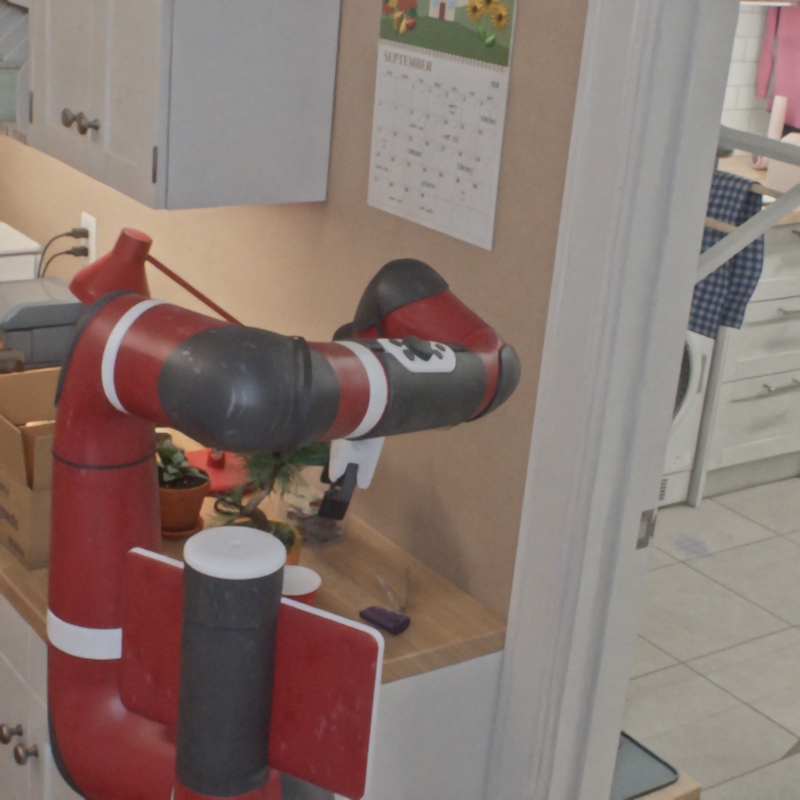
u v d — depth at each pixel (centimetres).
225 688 122.6
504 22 196.7
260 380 120.0
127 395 126.4
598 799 219.3
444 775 214.9
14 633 218.7
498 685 215.0
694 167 184.2
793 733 336.2
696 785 267.3
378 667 121.9
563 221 190.2
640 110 178.2
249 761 126.0
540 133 194.7
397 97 218.0
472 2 201.4
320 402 124.3
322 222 239.7
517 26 195.5
